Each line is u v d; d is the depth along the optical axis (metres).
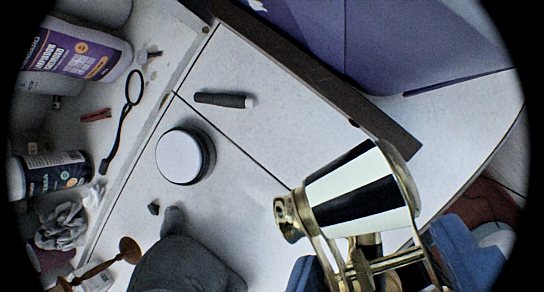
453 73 0.088
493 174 0.859
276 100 0.298
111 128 0.361
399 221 0.074
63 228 0.378
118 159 0.363
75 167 0.346
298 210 0.088
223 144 0.326
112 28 0.332
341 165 0.083
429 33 0.065
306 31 0.166
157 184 0.367
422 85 0.135
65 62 0.256
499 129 0.227
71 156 0.348
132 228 0.395
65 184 0.335
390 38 0.088
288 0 0.125
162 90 0.324
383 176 0.072
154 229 0.379
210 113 0.327
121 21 0.324
